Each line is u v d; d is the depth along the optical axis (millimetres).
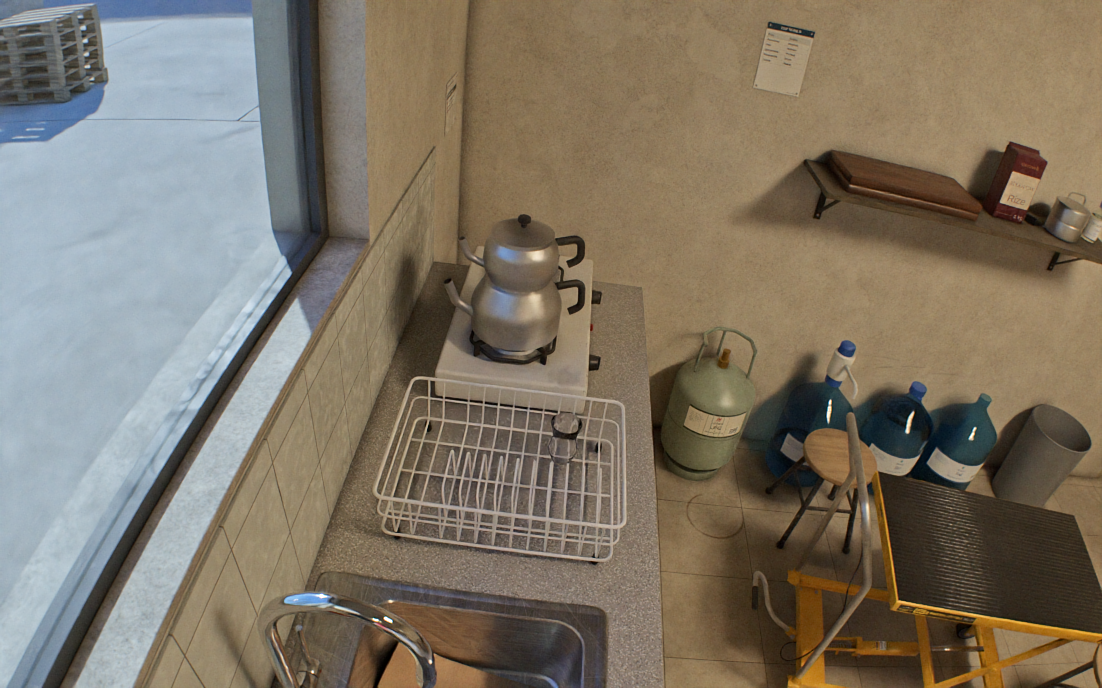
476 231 2329
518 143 2118
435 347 1619
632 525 1268
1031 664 2058
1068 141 1906
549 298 1410
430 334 1656
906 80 1870
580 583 1156
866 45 1820
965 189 2072
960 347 2480
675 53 1900
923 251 2238
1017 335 2419
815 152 2057
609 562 1197
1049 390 2576
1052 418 2612
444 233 2068
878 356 2540
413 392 1487
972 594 1521
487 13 1858
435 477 1306
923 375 2581
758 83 1933
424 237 1740
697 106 2000
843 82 1902
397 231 1438
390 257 1411
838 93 1926
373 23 1037
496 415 1460
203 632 704
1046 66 1763
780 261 2319
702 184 2164
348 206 1212
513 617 1091
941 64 1821
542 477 1338
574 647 1097
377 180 1240
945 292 2333
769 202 2183
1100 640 1442
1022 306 2334
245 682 835
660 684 1021
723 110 2000
